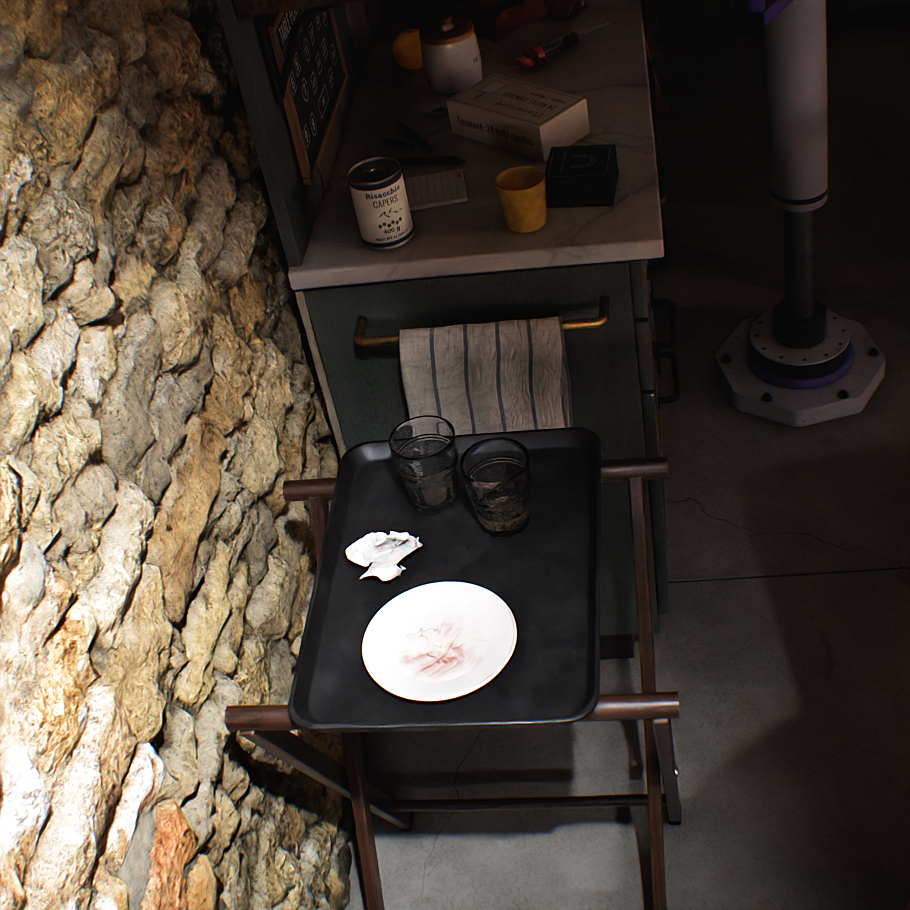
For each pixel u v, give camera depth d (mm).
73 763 997
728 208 3490
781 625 2395
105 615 1313
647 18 3845
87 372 1334
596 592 1450
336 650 1480
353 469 1703
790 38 2354
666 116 3940
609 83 2167
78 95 1299
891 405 2791
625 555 2201
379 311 1924
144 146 1457
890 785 2094
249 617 1816
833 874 1994
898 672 2263
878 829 2037
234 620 1708
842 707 2231
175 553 1497
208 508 1588
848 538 2525
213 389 1689
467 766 2286
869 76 3944
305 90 1916
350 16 2292
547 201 1885
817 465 2693
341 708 1415
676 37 4322
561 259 1816
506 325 1846
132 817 1078
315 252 1910
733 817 2109
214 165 1756
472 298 1893
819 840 2045
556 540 1550
